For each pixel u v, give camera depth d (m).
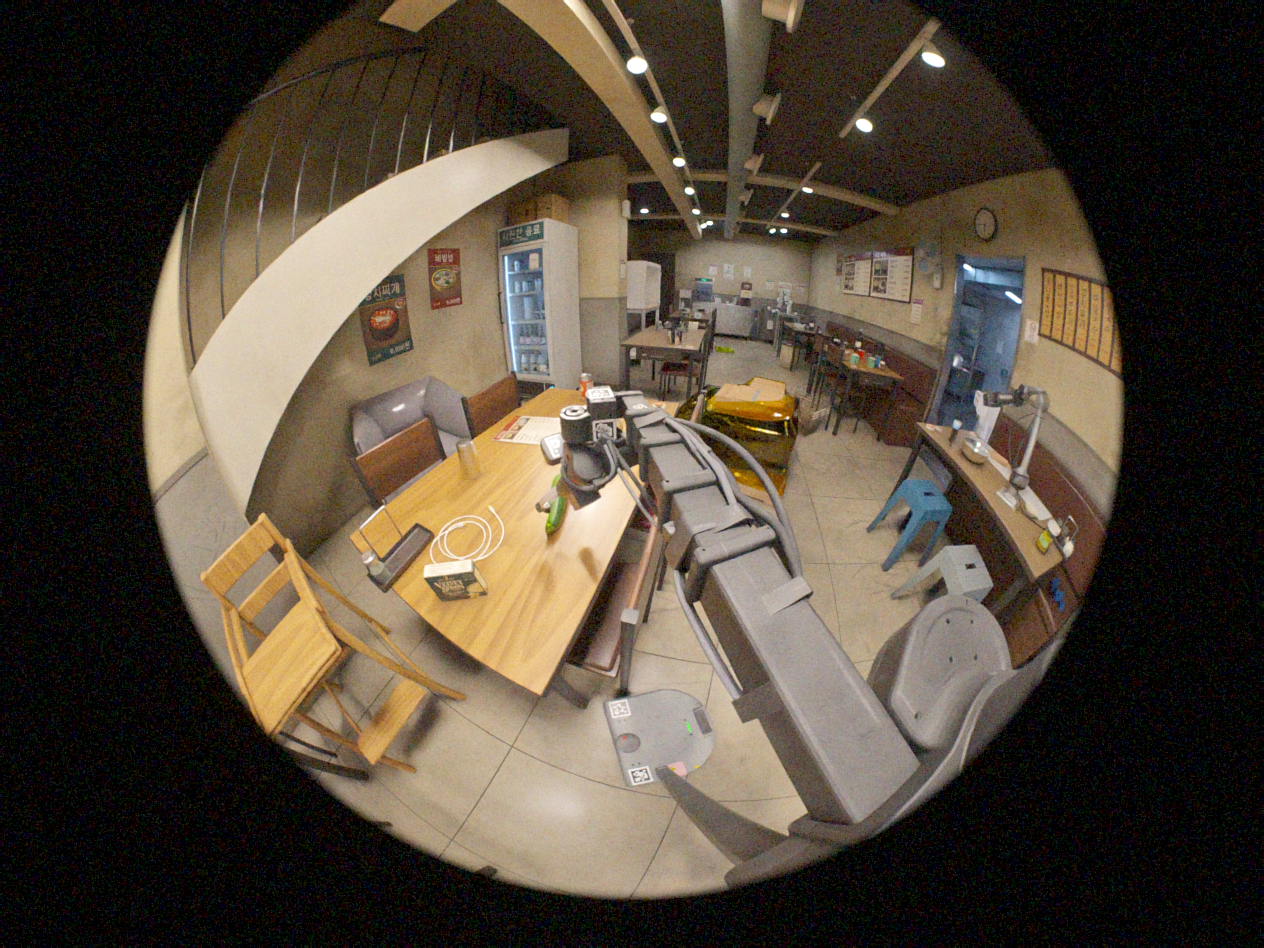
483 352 2.538
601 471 0.379
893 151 0.937
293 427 0.823
